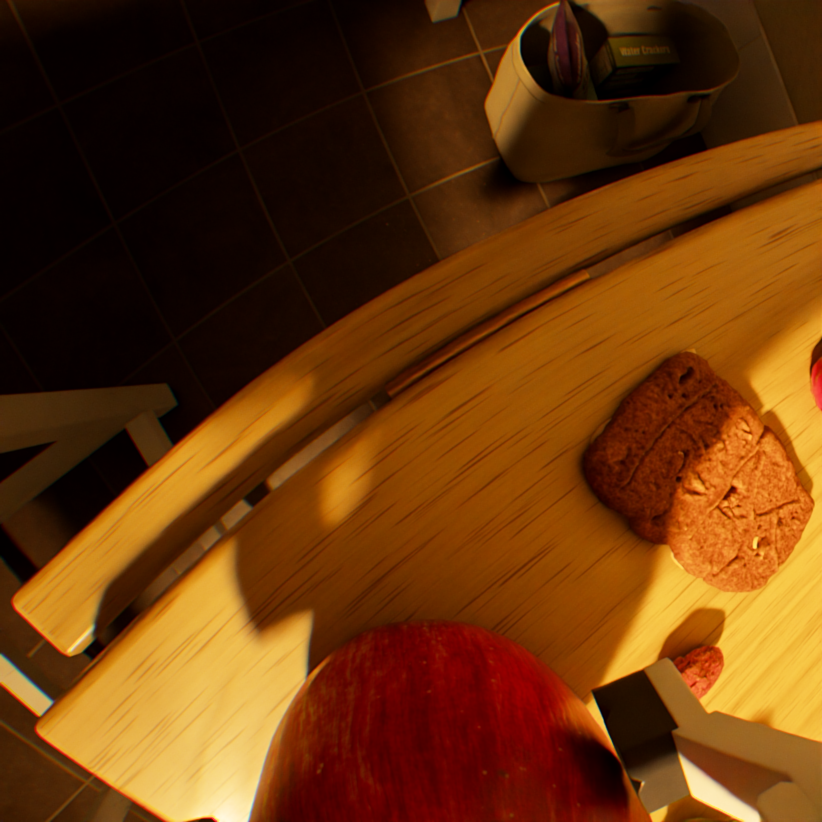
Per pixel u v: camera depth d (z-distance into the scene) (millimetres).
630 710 68
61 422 150
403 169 536
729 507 137
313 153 434
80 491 258
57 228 194
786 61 676
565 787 58
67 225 203
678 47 662
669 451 121
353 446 75
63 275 212
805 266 152
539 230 114
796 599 173
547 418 104
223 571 56
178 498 59
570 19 420
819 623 184
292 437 79
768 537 149
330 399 84
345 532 75
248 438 71
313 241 468
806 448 165
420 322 97
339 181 473
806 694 185
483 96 588
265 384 73
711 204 150
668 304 121
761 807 52
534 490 104
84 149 195
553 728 67
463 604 94
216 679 54
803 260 151
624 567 123
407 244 568
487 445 95
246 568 60
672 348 124
